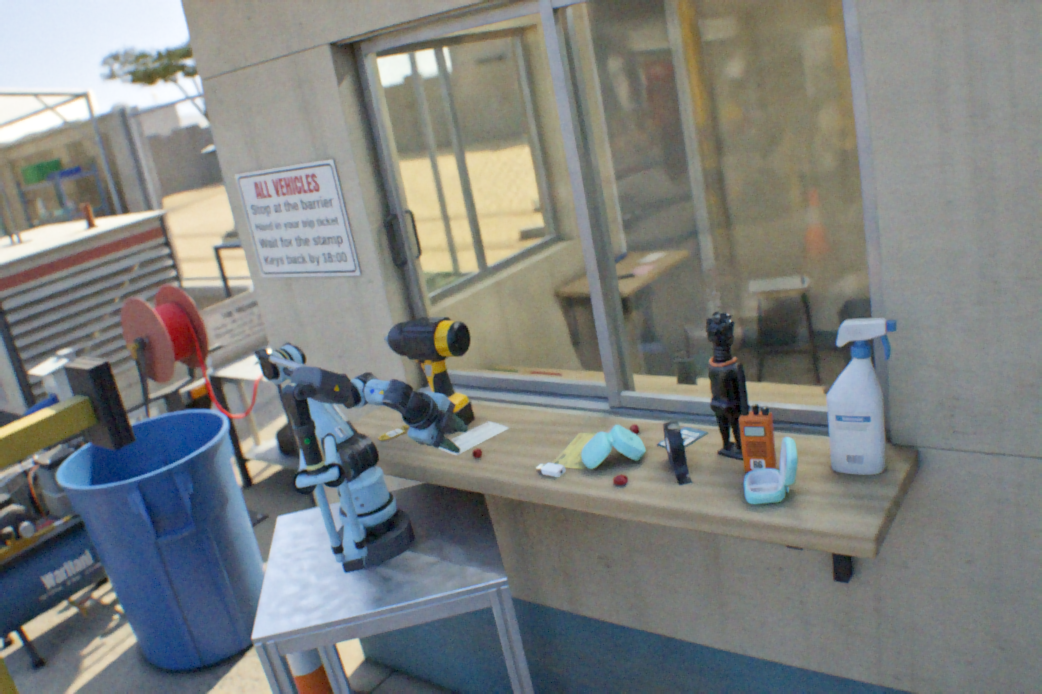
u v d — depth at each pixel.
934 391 1.449
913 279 1.406
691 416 1.798
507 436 1.900
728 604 1.879
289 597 1.687
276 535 1.949
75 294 4.117
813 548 1.348
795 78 4.268
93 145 8.794
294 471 4.484
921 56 1.275
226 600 2.927
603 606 2.109
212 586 2.900
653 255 3.686
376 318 2.214
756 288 4.332
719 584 1.874
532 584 2.232
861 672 1.736
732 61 4.426
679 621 1.981
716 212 4.647
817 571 1.715
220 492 2.905
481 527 1.824
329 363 2.395
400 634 2.686
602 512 1.584
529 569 2.218
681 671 2.034
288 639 1.585
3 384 4.054
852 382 1.412
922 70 1.282
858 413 1.418
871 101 1.344
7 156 10.136
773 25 4.234
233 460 4.778
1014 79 1.209
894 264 1.416
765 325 4.858
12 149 9.989
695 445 1.689
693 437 1.717
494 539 1.767
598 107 3.669
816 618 1.756
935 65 1.268
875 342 1.517
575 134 1.730
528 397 2.070
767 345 4.893
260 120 2.211
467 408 1.998
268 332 2.516
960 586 1.541
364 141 2.085
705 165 4.560
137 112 8.240
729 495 1.484
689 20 4.349
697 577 1.903
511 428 1.937
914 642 1.638
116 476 3.172
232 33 2.160
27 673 3.073
